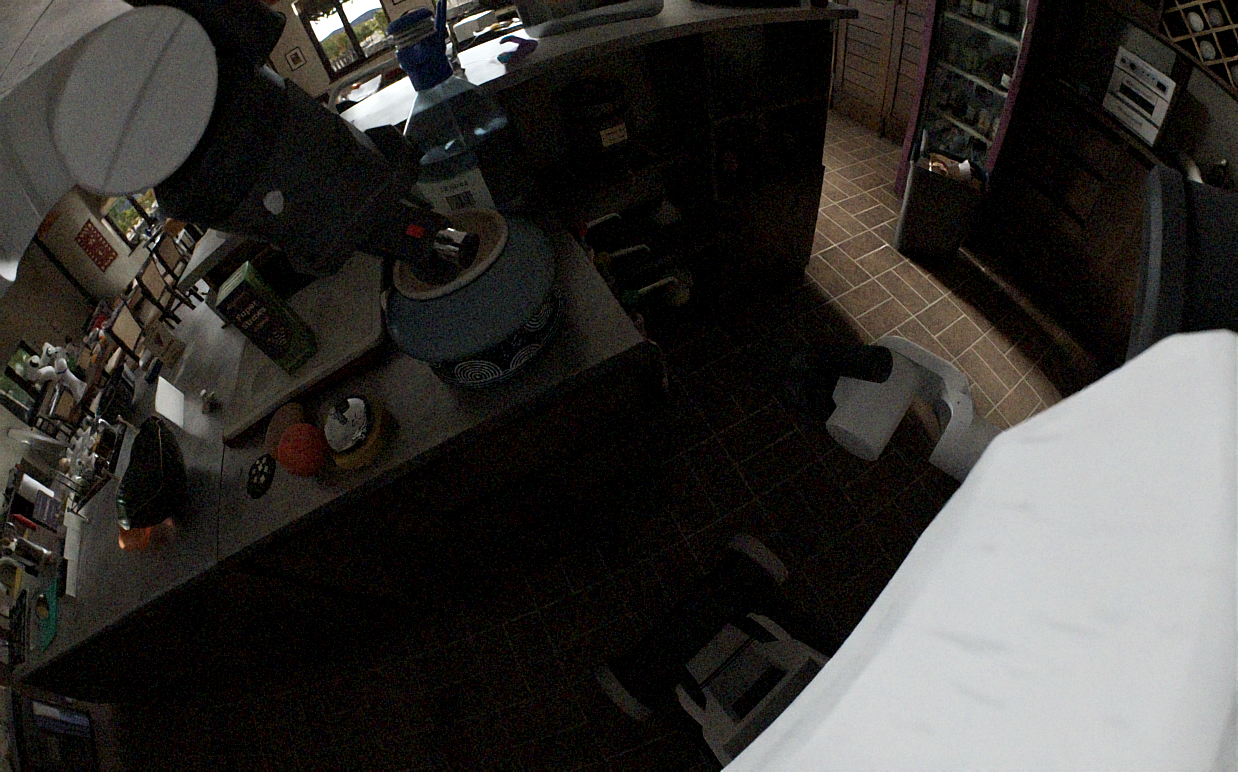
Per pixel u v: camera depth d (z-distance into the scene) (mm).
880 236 1859
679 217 1438
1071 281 1233
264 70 116
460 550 890
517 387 578
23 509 1611
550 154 1236
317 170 167
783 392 548
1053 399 1221
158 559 520
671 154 1186
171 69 59
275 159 138
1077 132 866
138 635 514
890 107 2169
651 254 1329
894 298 1644
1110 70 666
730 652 530
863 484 1272
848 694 54
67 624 424
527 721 1052
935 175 1355
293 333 608
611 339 594
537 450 712
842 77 2381
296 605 778
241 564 575
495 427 581
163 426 559
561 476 820
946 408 354
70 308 3322
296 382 634
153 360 922
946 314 1549
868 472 1289
